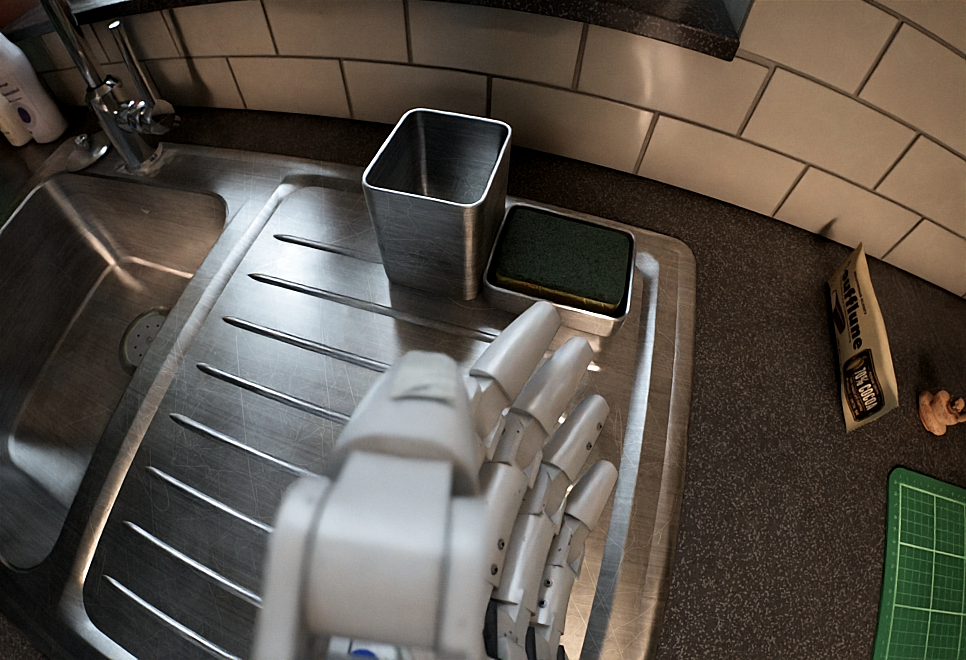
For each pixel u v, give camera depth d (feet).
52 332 1.578
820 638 0.691
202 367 0.988
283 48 1.227
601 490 0.438
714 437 0.933
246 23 1.155
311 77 1.317
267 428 0.930
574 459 0.413
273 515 0.837
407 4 1.039
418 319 1.069
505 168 0.951
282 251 1.177
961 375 1.017
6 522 0.848
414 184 1.129
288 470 0.879
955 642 0.616
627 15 0.860
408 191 1.100
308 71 1.297
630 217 1.255
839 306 1.044
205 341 1.031
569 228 1.075
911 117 0.800
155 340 1.004
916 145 0.852
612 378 1.016
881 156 0.936
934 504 0.811
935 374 1.018
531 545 0.352
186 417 0.928
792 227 1.282
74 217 1.560
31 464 1.330
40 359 1.526
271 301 1.095
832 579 0.755
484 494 0.333
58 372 1.551
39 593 0.655
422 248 0.943
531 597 0.326
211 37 1.218
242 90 1.420
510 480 0.343
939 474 0.860
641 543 0.813
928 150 0.843
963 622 0.638
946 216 0.967
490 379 0.347
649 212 1.270
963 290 1.147
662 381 0.992
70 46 0.886
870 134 0.902
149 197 1.380
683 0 0.921
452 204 0.799
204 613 0.719
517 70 1.139
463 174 1.098
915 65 0.690
